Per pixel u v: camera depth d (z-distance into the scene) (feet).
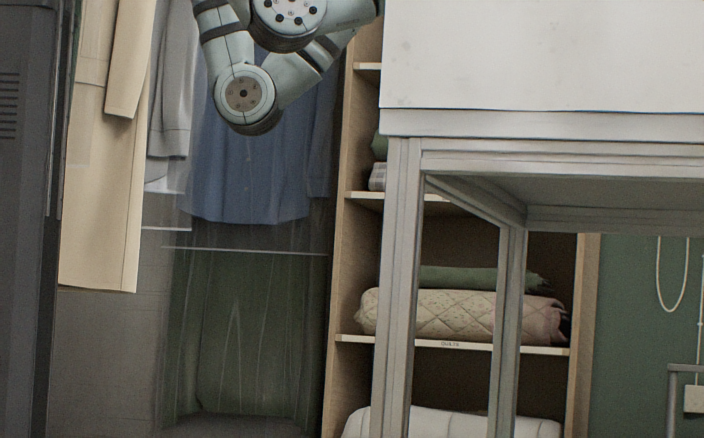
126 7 11.996
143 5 11.973
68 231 12.130
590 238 15.133
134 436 17.757
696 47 6.185
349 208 15.507
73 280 12.142
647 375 16.107
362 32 15.554
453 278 15.257
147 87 12.127
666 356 16.052
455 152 6.604
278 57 8.100
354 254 15.834
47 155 7.628
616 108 6.283
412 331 6.711
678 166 6.278
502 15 6.461
